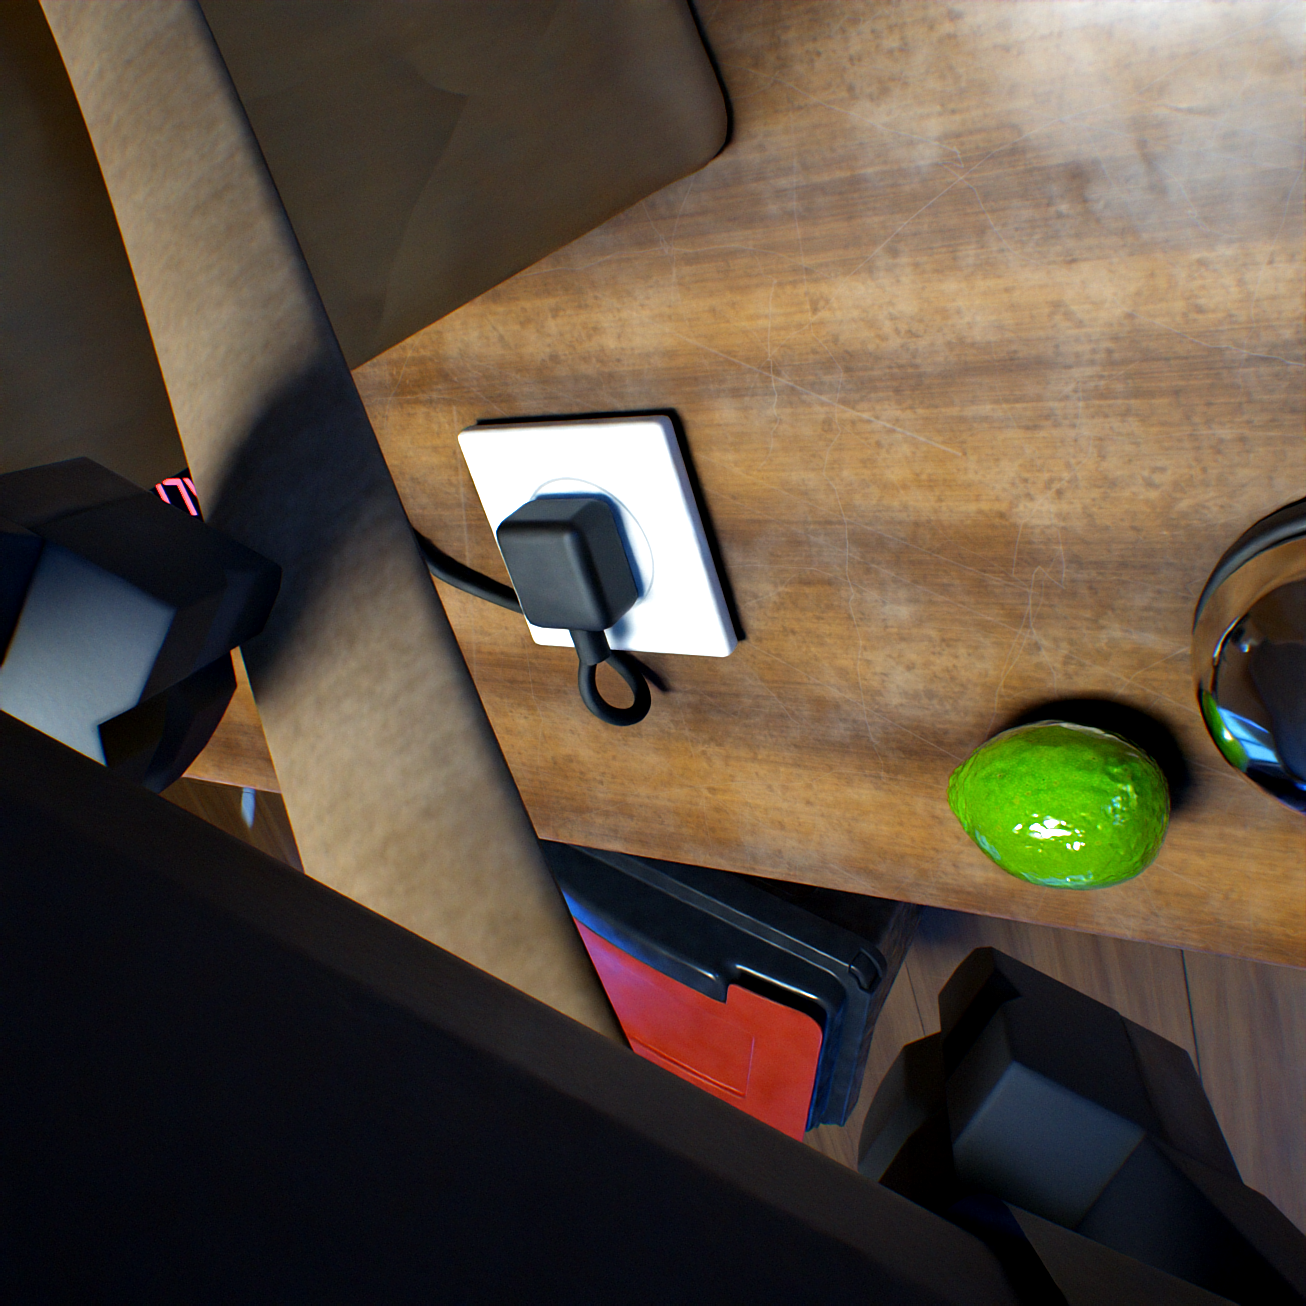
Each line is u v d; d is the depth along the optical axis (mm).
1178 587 368
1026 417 364
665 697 498
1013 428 368
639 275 405
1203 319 327
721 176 373
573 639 458
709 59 357
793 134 356
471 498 495
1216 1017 1695
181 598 80
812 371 391
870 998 1307
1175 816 408
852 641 437
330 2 263
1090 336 344
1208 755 391
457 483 495
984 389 366
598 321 422
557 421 445
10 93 215
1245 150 303
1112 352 343
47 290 219
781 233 373
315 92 260
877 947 1346
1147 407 346
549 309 430
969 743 435
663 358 417
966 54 323
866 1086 2148
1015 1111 79
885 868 486
